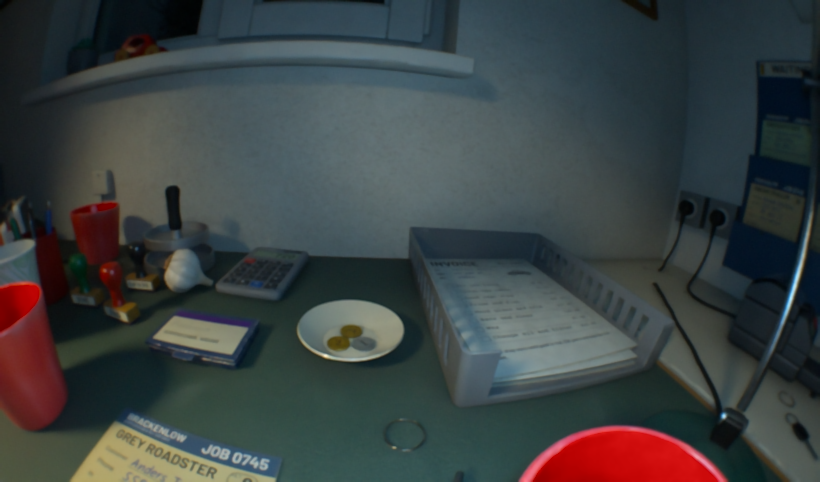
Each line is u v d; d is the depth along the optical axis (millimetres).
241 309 341
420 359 298
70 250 381
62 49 348
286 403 218
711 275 551
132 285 319
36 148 352
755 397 181
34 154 354
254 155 486
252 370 247
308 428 198
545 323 348
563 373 264
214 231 509
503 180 575
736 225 438
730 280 491
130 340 233
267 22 489
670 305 429
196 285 375
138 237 478
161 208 475
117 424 137
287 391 232
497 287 442
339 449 184
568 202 613
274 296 369
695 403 206
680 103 597
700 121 569
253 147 482
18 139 322
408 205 558
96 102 380
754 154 414
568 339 314
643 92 571
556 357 283
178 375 214
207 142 463
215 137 463
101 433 122
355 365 279
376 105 499
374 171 531
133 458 118
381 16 526
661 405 215
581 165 594
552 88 538
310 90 473
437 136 532
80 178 412
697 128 583
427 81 501
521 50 507
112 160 424
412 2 526
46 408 97
